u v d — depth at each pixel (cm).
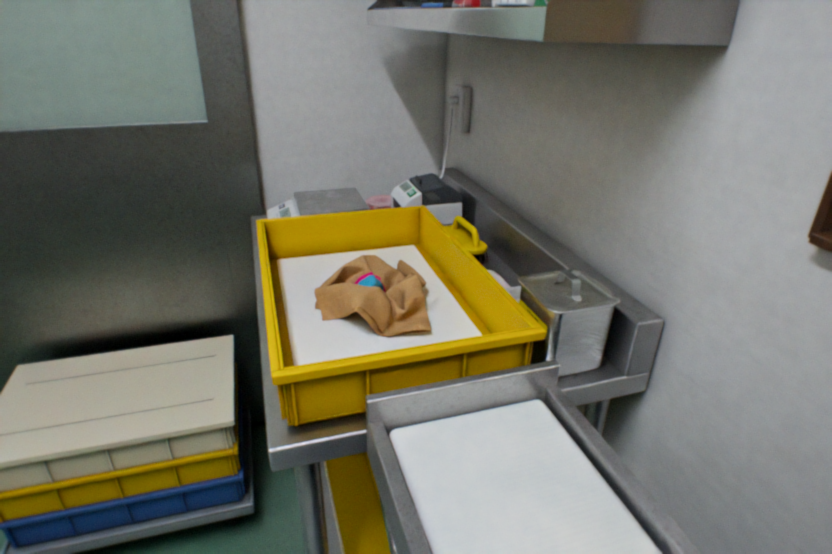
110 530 130.3
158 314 154.4
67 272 141.3
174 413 126.9
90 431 120.6
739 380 67.8
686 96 70.6
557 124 101.5
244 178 144.9
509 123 120.3
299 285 105.1
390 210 120.0
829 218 54.5
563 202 102.8
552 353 79.2
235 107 136.2
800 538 61.7
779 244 60.2
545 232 110.8
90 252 140.9
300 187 156.0
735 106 63.5
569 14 55.4
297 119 147.3
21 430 119.8
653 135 77.4
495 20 65.6
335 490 114.9
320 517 80.0
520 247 111.0
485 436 64.6
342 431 70.5
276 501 154.7
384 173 162.1
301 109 146.4
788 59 56.4
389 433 66.6
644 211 81.3
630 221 84.7
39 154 127.1
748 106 61.8
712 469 74.0
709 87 66.8
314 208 130.4
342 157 155.9
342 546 104.2
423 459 61.1
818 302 56.5
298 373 65.4
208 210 145.7
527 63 109.3
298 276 108.7
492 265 118.4
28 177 128.5
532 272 107.3
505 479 58.6
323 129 150.7
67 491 121.6
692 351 75.2
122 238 141.9
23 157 126.3
